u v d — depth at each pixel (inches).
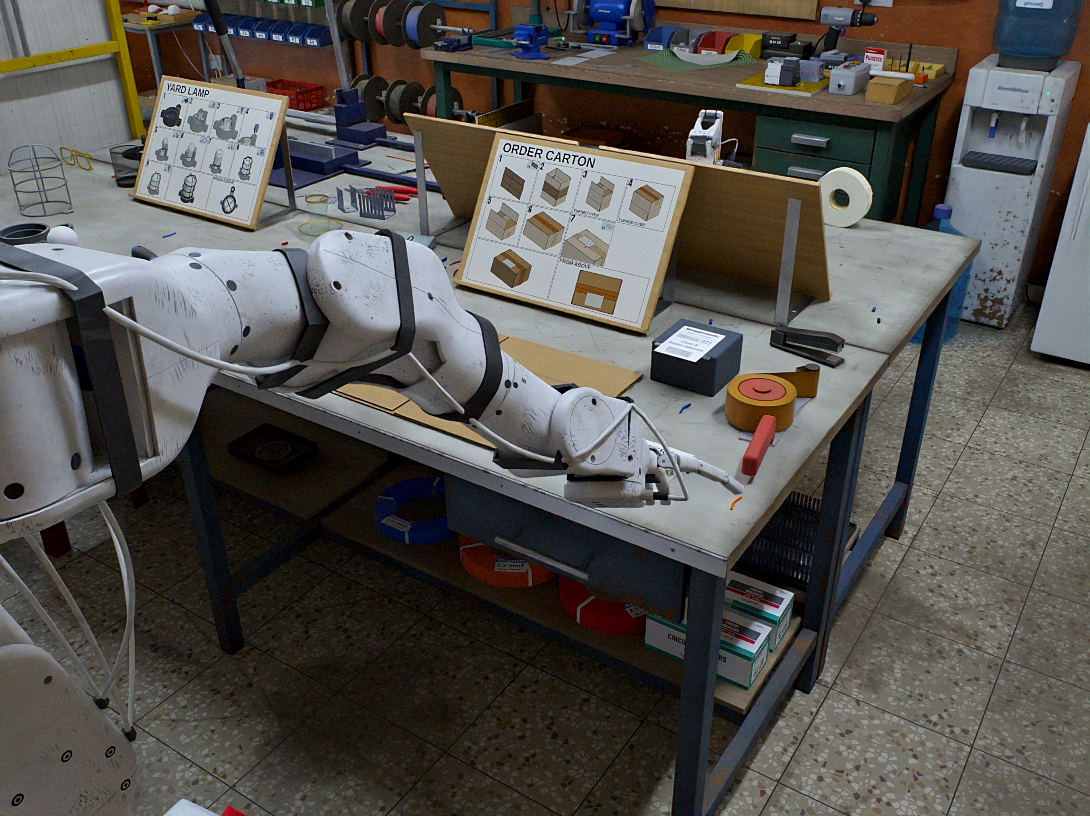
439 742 81.96
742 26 165.03
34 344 21.08
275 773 79.30
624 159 75.51
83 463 23.18
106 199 101.91
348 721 83.93
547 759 80.42
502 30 176.30
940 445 121.44
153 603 96.88
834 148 139.11
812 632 82.92
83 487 23.08
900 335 73.84
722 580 55.60
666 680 78.52
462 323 33.83
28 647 30.81
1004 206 141.26
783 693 77.99
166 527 107.50
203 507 82.75
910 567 101.30
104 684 87.66
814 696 86.21
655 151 183.40
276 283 27.72
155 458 24.34
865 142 136.43
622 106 183.28
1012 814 75.80
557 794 77.49
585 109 187.80
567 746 81.56
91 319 21.57
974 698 85.96
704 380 65.47
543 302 77.39
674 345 65.77
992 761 80.13
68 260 22.61
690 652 58.10
